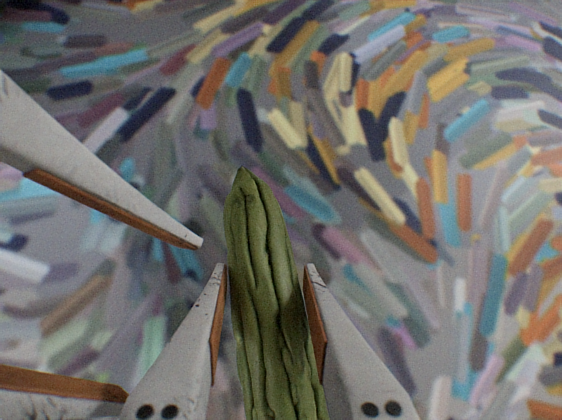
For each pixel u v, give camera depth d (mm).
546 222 226
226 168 215
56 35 230
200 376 108
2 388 91
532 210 227
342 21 254
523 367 199
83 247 195
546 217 227
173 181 210
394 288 205
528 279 214
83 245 195
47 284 188
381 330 198
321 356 129
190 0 247
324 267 205
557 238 223
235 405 181
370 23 256
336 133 229
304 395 151
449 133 237
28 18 231
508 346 202
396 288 205
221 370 185
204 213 207
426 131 236
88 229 198
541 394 196
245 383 158
